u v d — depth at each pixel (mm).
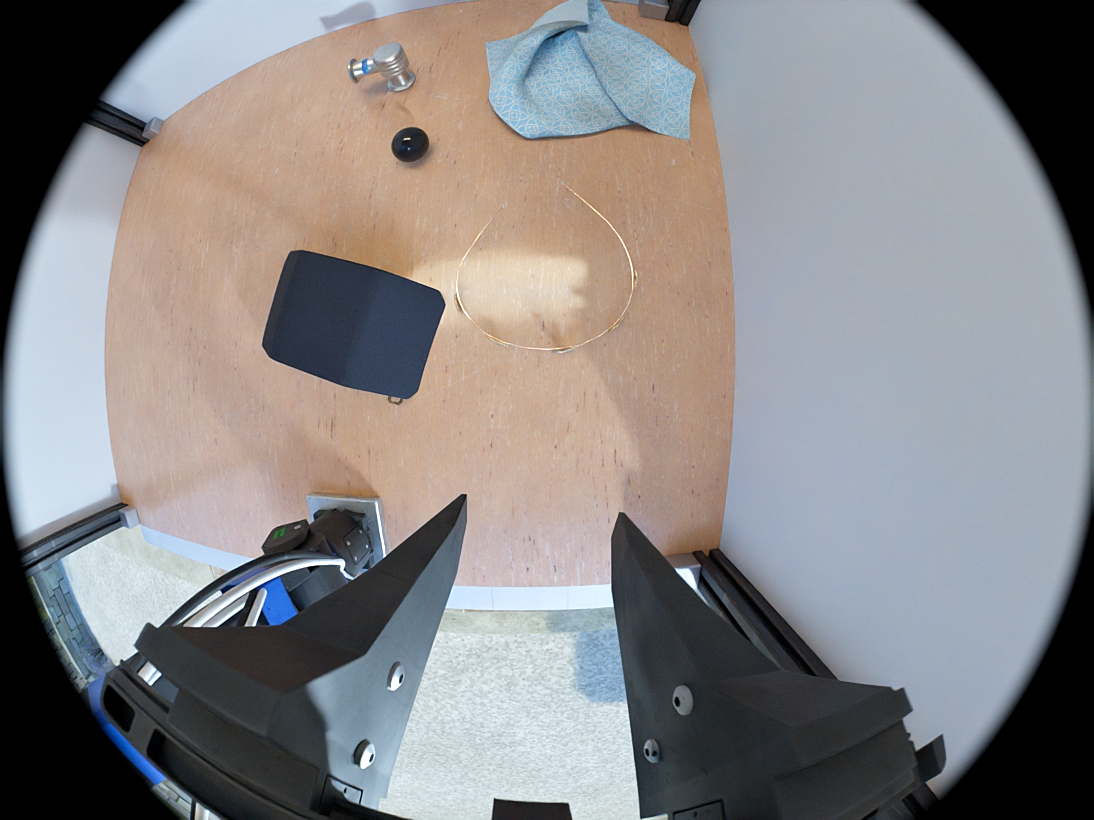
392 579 64
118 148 187
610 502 335
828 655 163
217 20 125
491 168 294
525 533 336
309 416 316
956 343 96
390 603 58
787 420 243
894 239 124
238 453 318
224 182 276
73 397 223
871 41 75
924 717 70
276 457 320
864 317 158
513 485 330
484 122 286
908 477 128
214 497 323
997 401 74
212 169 271
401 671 57
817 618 184
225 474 320
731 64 223
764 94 196
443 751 1537
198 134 258
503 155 292
